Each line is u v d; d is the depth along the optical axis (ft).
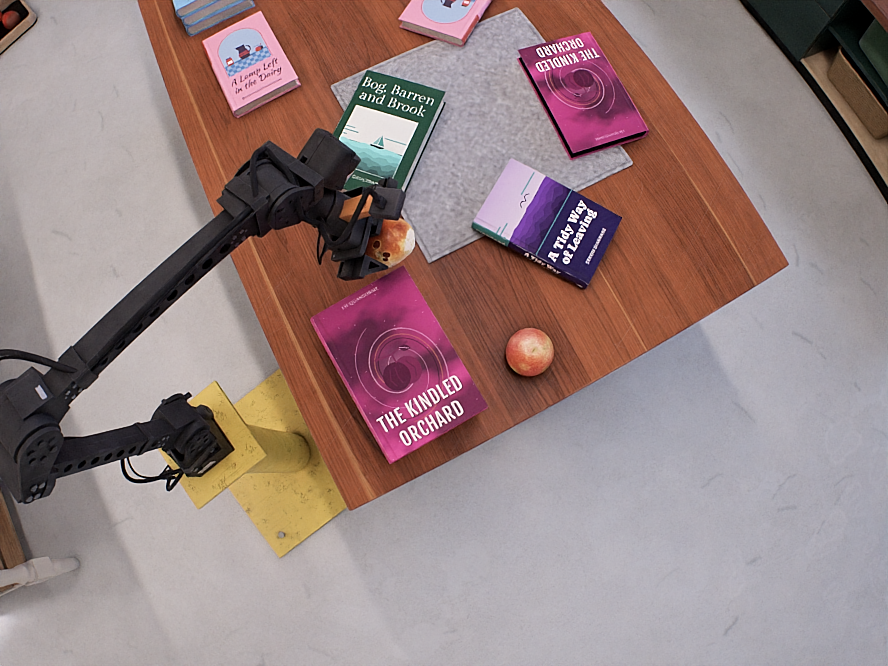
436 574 5.416
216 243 2.087
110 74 6.703
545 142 3.553
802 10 5.635
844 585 5.205
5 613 5.328
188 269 2.034
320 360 3.324
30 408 1.805
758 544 5.360
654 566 5.366
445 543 5.476
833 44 6.116
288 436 5.108
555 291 3.374
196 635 5.307
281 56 3.656
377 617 5.339
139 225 6.223
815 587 5.224
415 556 5.456
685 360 5.773
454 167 3.530
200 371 5.866
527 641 5.255
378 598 5.378
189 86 3.738
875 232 6.017
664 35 6.593
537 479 5.579
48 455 1.908
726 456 5.562
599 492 5.535
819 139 6.278
